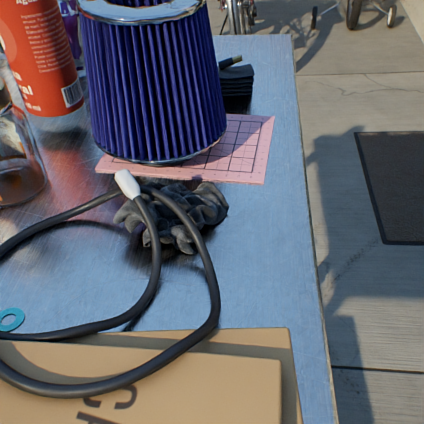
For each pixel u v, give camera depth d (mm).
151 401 289
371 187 1820
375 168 1902
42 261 417
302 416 296
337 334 1344
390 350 1304
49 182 501
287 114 590
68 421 283
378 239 1616
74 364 309
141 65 424
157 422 279
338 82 2462
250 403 286
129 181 401
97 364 308
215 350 328
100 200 445
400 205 1732
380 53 2682
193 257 414
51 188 493
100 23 413
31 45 500
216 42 758
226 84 615
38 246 431
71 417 284
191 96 448
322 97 2356
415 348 1308
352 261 1544
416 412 1182
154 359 298
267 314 366
